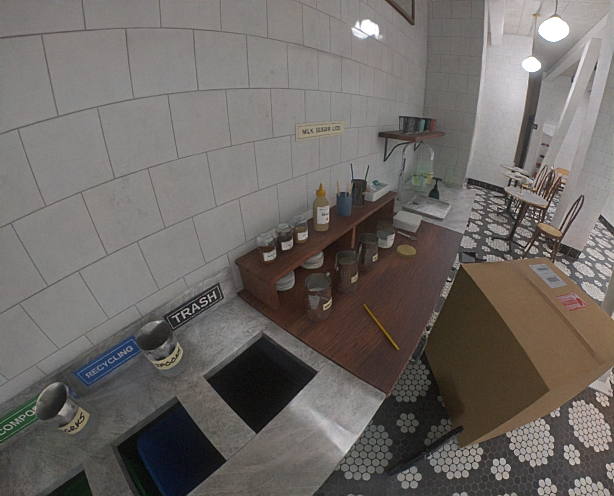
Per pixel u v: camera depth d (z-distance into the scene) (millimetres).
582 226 2096
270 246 727
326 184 1003
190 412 441
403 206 1352
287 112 700
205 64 448
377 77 1027
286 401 887
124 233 453
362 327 663
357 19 758
